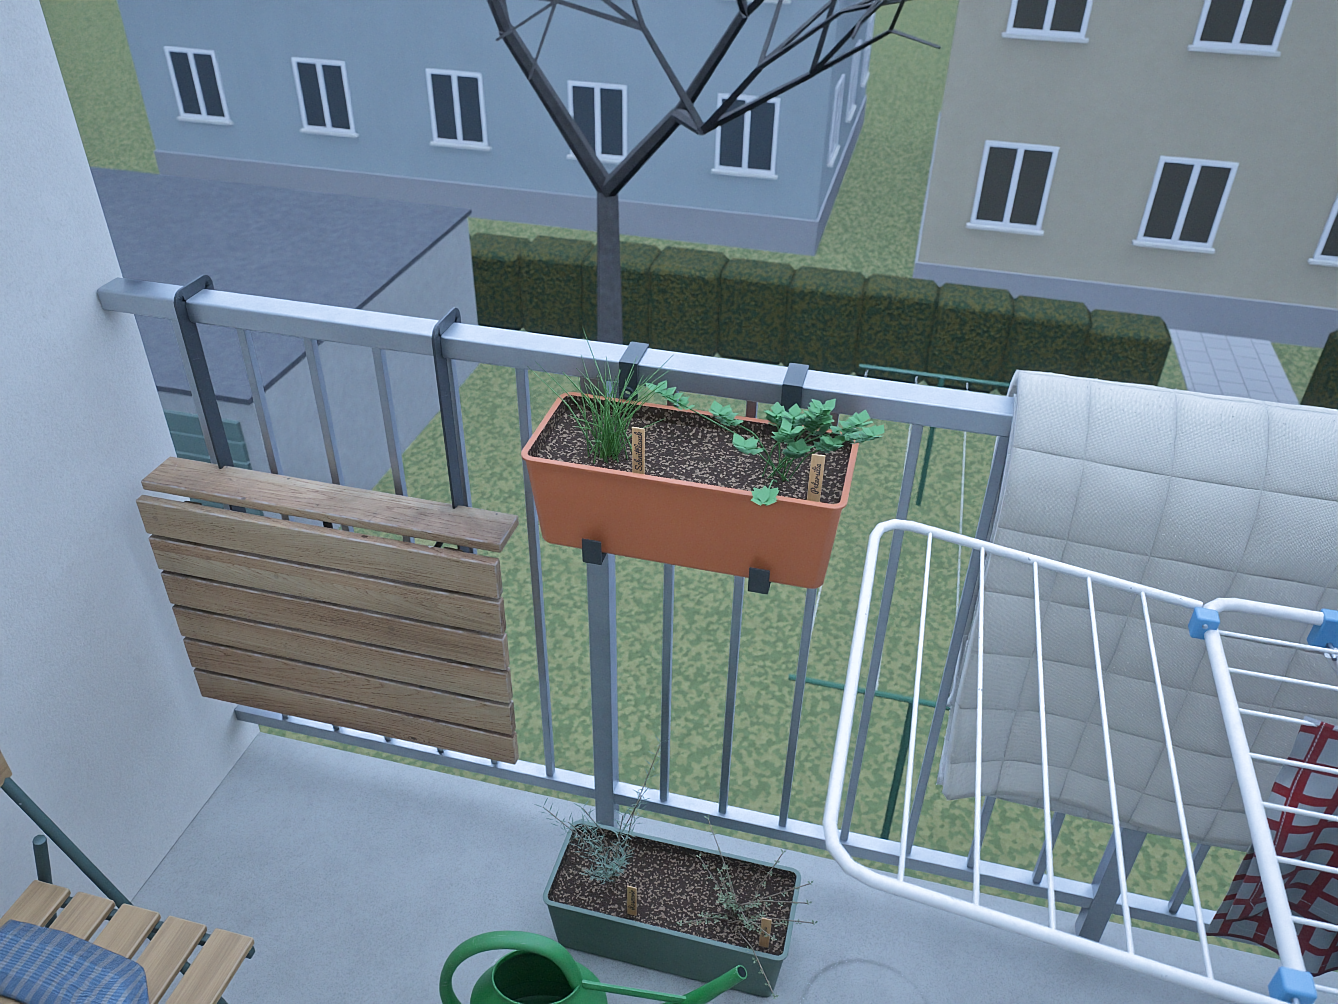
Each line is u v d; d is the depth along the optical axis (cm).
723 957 168.6
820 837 185.9
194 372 157.0
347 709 179.9
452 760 199.5
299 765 212.1
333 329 148.6
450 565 154.3
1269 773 141.1
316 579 163.3
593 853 174.5
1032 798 158.4
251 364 158.3
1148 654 135.6
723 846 198.1
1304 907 118.6
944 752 158.4
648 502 130.2
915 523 121.1
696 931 170.9
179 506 162.4
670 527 132.0
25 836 159.1
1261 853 92.0
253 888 189.1
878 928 184.8
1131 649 136.0
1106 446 124.1
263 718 207.1
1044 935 81.1
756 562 132.1
